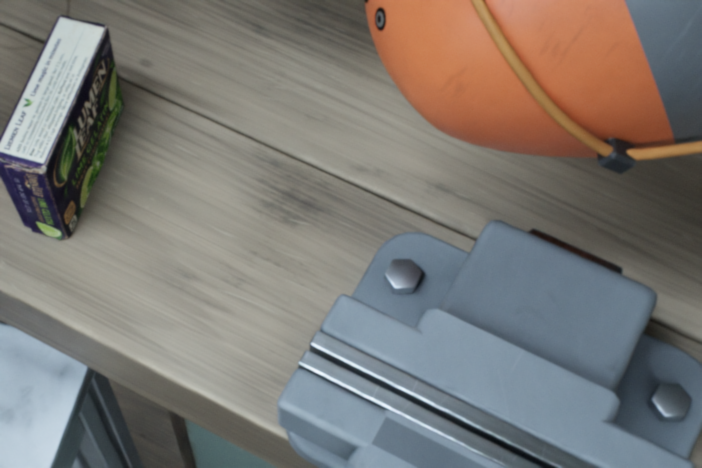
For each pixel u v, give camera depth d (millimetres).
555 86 401
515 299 513
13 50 672
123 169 636
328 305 597
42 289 610
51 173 565
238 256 611
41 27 678
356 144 634
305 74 654
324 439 452
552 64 396
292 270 606
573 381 443
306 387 448
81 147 595
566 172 620
